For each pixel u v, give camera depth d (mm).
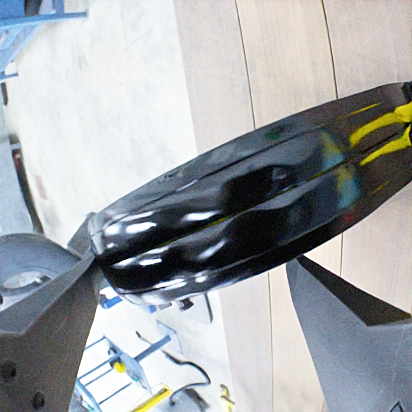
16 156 3524
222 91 205
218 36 190
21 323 73
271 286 234
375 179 78
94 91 1950
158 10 1331
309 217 73
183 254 78
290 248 74
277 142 73
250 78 186
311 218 73
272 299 238
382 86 89
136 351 3074
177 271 80
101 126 2023
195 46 206
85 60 1912
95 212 2377
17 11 1454
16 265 1766
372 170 78
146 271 85
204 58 204
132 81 1645
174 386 2746
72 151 2479
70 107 2268
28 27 1943
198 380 2340
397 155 85
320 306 96
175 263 80
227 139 217
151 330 2584
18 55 2853
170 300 87
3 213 3533
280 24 158
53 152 2806
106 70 1781
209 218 75
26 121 3171
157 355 2715
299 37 154
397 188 85
